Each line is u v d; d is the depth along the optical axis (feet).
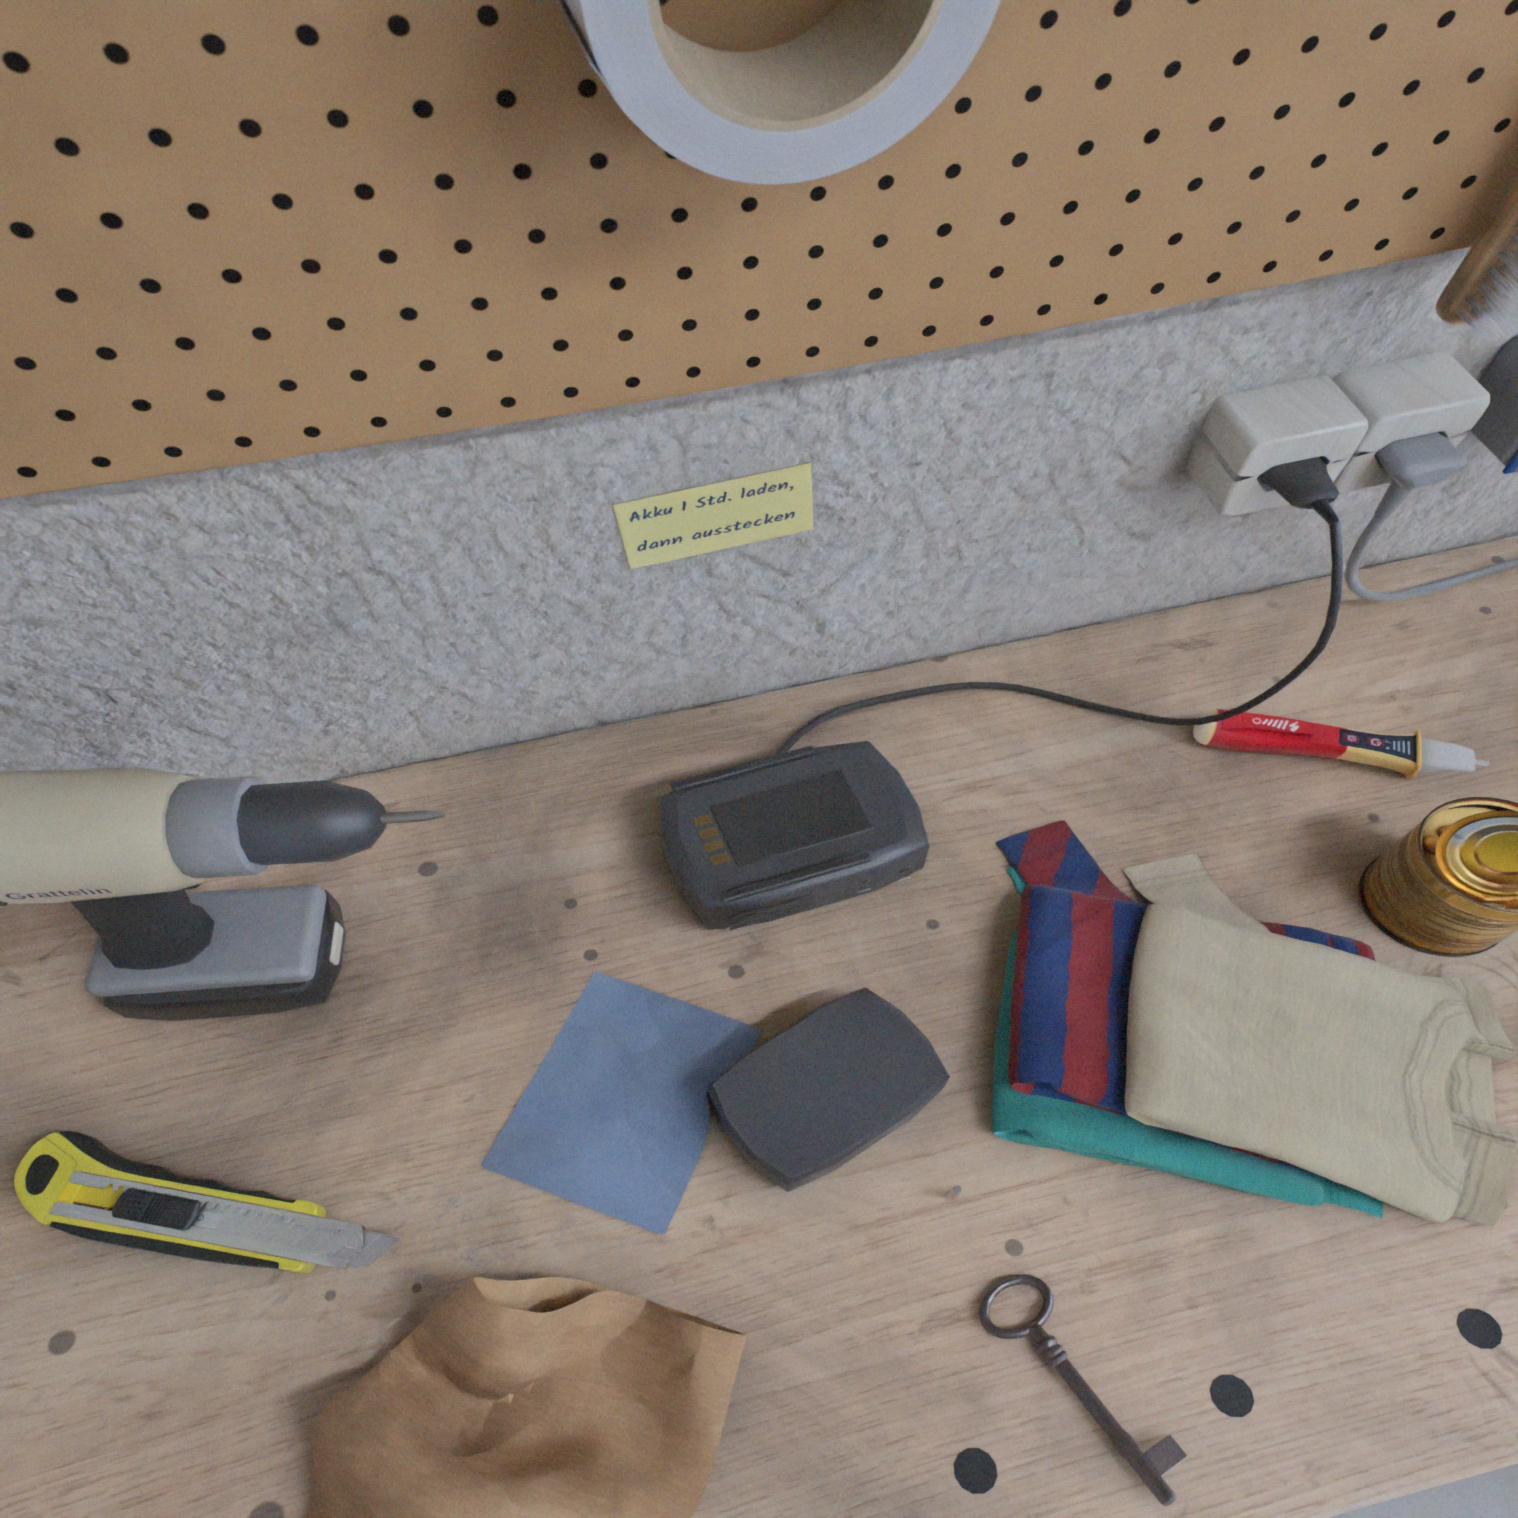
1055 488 2.254
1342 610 2.740
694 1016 2.203
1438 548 2.841
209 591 1.938
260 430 1.597
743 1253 1.983
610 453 1.882
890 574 2.362
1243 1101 1.987
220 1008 2.150
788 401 1.880
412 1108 2.116
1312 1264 1.978
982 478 2.171
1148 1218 2.014
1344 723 2.567
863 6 1.241
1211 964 2.151
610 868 2.377
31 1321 1.944
